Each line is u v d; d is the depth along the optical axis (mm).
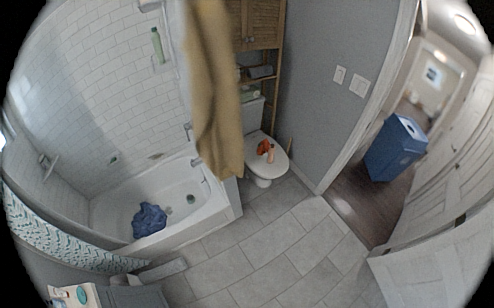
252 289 943
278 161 1267
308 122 1222
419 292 330
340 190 1566
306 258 1115
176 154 1364
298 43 904
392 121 1252
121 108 779
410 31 293
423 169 1411
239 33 742
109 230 946
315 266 1058
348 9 475
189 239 1137
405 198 1410
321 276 989
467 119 504
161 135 1147
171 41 465
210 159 574
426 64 2686
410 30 289
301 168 1598
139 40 579
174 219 1255
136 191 1241
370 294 761
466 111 544
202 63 265
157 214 1196
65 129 488
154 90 874
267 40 868
